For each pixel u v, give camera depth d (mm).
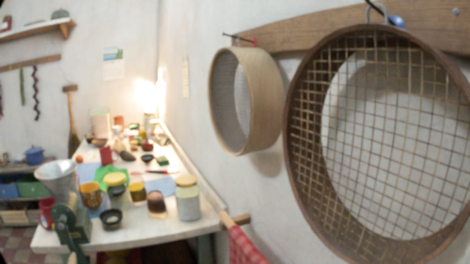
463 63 145
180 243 1527
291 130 314
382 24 151
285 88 439
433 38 158
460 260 139
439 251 116
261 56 419
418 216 208
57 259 1272
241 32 519
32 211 1523
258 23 493
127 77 2048
